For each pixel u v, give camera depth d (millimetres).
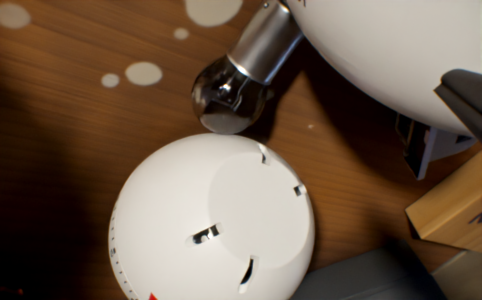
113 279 255
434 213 261
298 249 152
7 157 175
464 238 278
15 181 185
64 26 143
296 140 208
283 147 209
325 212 258
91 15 143
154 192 151
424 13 81
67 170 188
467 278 385
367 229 283
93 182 196
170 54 160
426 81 87
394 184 254
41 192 193
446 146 206
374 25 89
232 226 144
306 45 171
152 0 144
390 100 100
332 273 297
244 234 145
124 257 157
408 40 85
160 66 162
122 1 142
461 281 387
